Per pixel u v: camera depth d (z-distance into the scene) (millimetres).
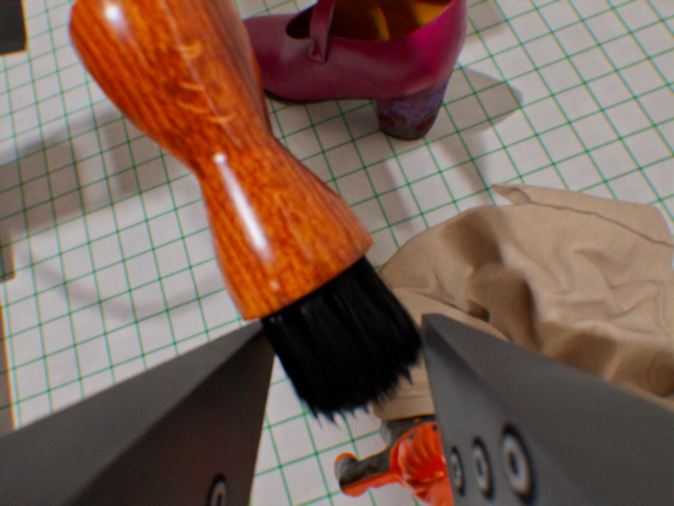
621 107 306
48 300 328
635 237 264
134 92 74
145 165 349
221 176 79
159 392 53
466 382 59
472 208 295
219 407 63
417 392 209
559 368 54
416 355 82
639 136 299
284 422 281
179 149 80
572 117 309
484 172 307
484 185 305
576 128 307
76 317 321
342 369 77
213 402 61
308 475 270
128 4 68
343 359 77
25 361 318
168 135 79
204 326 306
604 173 295
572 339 254
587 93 313
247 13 376
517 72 325
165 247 327
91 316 320
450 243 291
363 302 79
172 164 346
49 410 305
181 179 341
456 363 64
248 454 77
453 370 67
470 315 252
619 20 325
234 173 78
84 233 340
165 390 54
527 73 323
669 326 250
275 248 73
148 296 318
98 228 339
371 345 78
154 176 345
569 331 244
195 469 53
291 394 285
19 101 386
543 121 312
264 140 82
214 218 80
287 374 89
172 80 73
